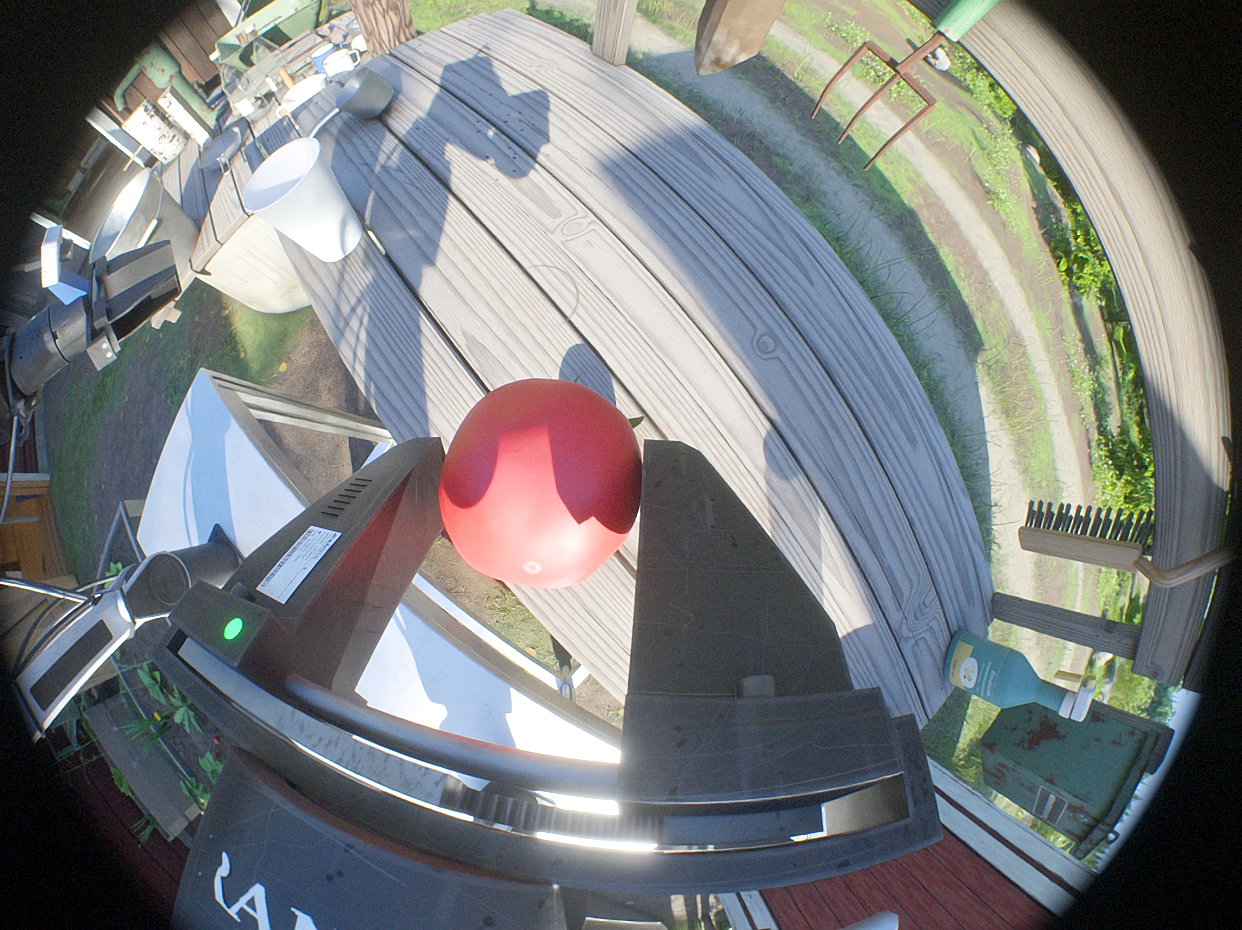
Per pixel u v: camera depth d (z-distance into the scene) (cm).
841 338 37.3
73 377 72.4
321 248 27.2
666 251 34.9
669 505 7.8
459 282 32.5
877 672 38.2
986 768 35.1
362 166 30.6
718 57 21.0
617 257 34.3
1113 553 13.5
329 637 6.0
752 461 35.8
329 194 22.4
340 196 24.2
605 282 34.1
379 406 31.6
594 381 34.0
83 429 77.9
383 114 30.6
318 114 29.0
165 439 93.1
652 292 34.6
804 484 36.5
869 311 38.0
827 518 36.9
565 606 33.6
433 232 32.0
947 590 39.9
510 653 99.0
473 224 32.5
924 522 39.0
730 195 35.9
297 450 103.7
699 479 8.5
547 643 114.0
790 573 6.1
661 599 5.8
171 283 14.5
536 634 113.7
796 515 36.4
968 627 41.0
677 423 34.9
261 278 77.0
